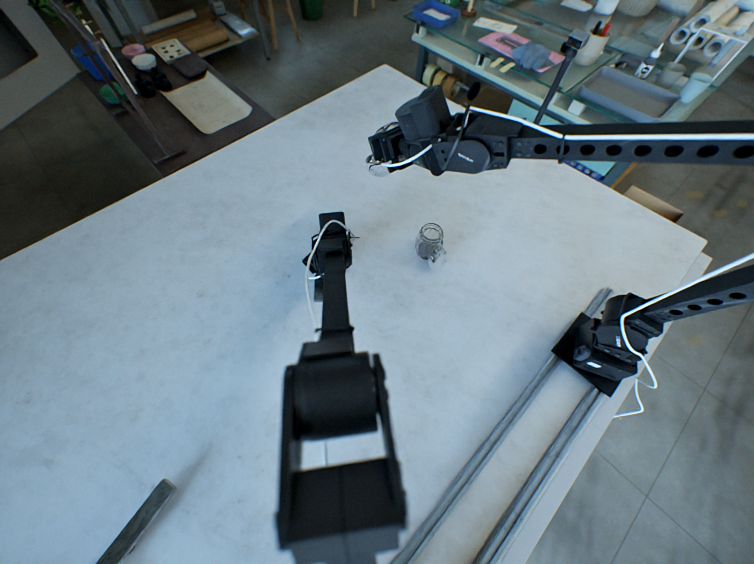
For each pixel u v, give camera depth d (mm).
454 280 863
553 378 735
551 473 626
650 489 1313
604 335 620
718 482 1328
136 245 916
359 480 225
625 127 392
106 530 596
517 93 1444
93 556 579
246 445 665
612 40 1632
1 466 647
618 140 386
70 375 735
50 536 593
